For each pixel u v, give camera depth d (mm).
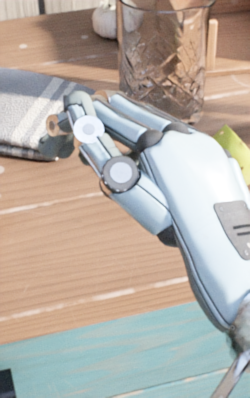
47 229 702
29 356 698
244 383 832
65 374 731
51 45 974
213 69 900
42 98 825
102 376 750
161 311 709
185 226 434
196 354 770
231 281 421
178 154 446
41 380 727
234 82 896
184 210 435
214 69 904
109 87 891
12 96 831
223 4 1008
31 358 701
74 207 726
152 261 668
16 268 664
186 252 435
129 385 773
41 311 627
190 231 432
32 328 637
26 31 1005
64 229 702
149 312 705
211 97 873
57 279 653
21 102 820
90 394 764
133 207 446
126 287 644
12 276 656
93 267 663
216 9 1011
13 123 787
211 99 869
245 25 991
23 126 783
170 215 440
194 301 675
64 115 504
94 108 480
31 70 925
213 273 424
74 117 462
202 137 473
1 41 985
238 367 405
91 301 636
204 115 843
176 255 673
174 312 716
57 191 745
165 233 445
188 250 434
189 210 435
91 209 723
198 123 832
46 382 731
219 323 428
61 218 714
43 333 645
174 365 772
